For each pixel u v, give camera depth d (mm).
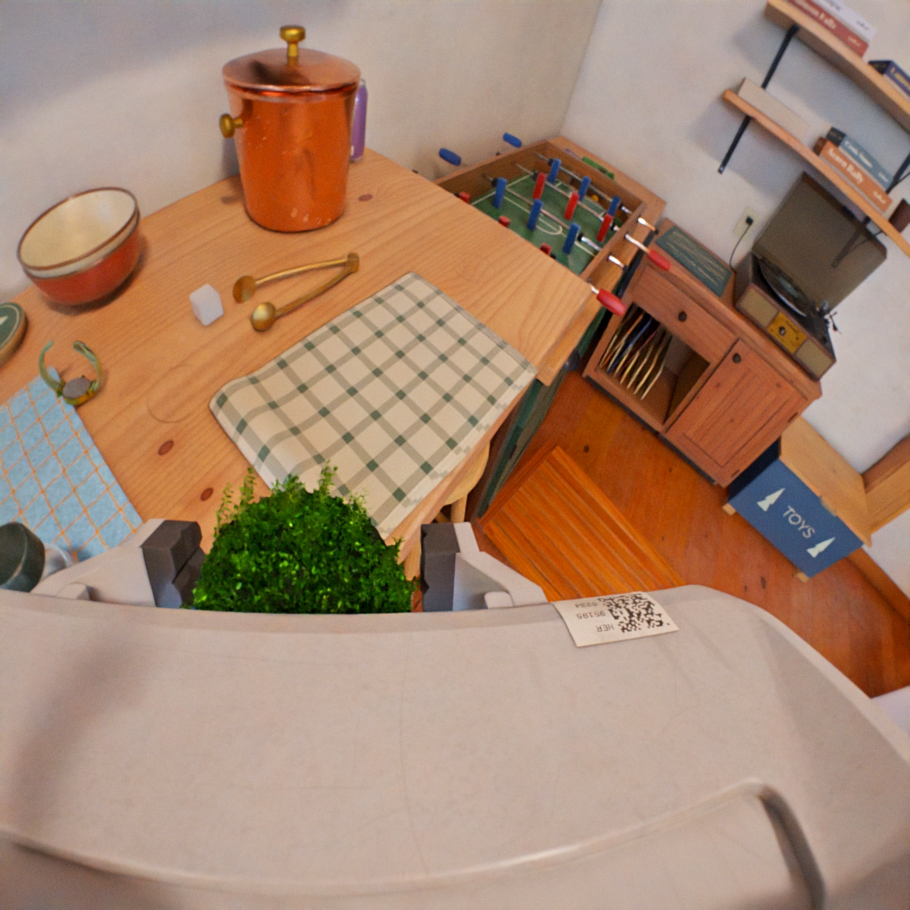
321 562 90
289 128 398
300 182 454
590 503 1539
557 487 1538
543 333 522
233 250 464
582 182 1119
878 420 1442
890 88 719
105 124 351
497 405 425
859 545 1387
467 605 98
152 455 307
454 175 855
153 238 444
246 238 482
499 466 1075
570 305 574
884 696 1186
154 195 464
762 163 1272
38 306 345
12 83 230
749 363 1346
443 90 887
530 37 1044
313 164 446
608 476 1673
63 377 314
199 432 331
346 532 95
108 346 347
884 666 1531
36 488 255
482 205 981
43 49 241
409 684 51
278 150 414
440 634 60
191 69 408
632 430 1858
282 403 360
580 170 1172
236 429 329
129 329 364
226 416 333
